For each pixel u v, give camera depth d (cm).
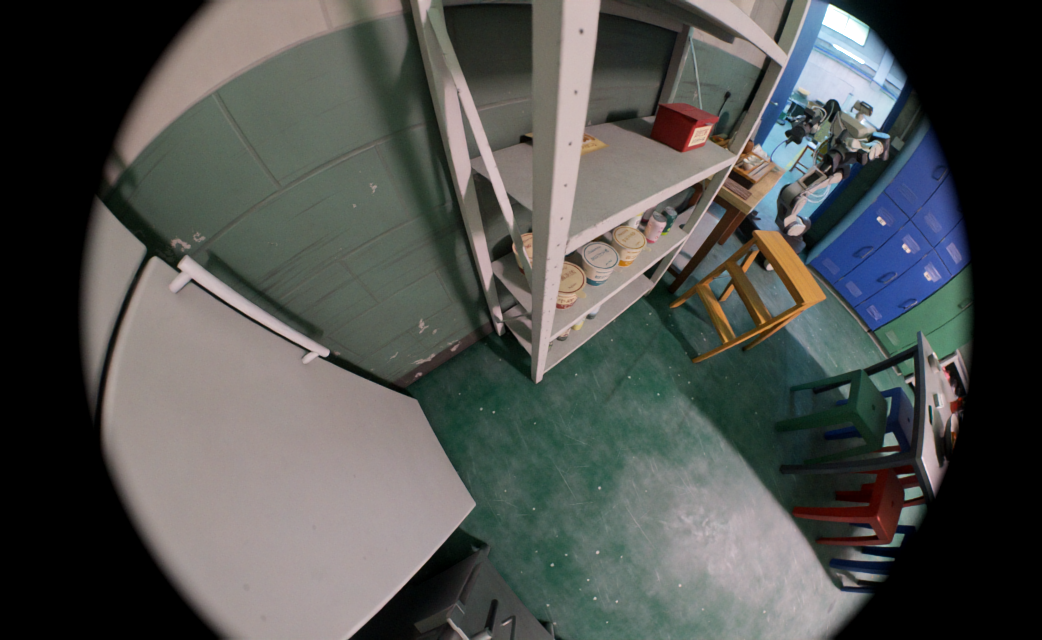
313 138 28.7
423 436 82.6
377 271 57.4
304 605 12.0
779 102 107.1
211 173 20.0
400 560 30.6
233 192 24.5
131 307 9.6
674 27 43.1
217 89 13.4
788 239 144.3
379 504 37.5
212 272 28.4
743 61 72.0
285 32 14.7
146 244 15.7
